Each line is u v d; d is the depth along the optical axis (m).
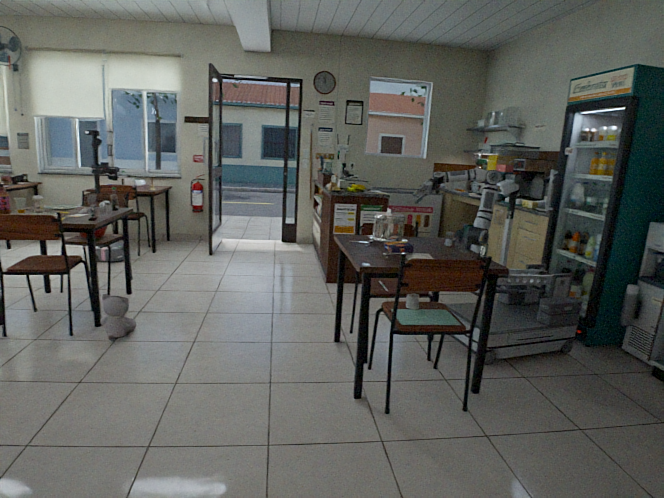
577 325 3.042
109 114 5.315
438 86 5.693
